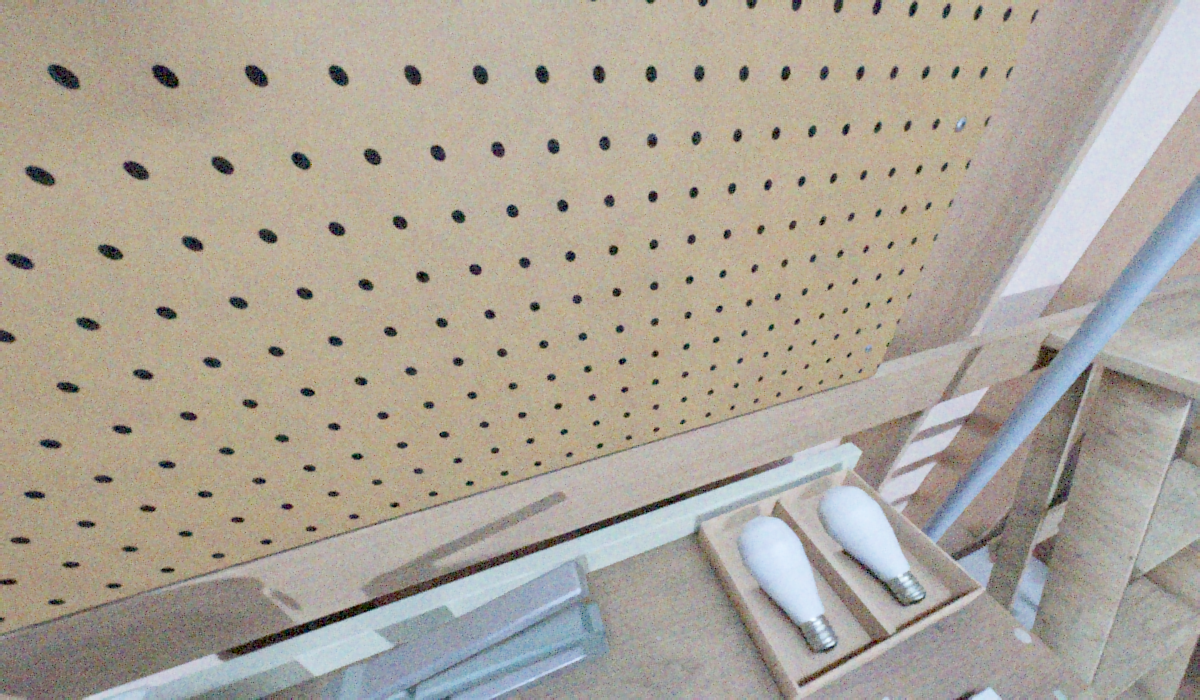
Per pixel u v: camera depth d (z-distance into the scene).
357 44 0.128
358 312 0.176
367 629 0.292
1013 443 0.400
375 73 0.134
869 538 0.330
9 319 0.136
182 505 0.198
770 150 0.202
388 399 0.206
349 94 0.135
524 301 0.202
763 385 0.319
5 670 0.220
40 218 0.125
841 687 0.280
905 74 0.205
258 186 0.140
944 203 0.272
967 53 0.211
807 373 0.331
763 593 0.336
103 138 0.121
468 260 0.180
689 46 0.163
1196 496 0.539
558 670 0.286
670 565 0.364
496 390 0.227
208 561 0.223
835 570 0.326
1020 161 0.347
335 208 0.151
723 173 0.200
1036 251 0.537
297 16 0.121
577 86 0.157
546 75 0.151
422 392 0.211
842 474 0.415
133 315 0.148
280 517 0.224
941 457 0.884
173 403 0.170
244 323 0.162
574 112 0.161
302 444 0.203
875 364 0.363
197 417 0.177
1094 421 0.461
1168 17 0.275
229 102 0.126
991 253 0.385
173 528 0.204
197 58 0.118
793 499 0.406
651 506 0.447
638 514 0.558
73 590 0.204
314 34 0.124
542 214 0.180
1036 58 0.321
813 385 0.345
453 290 0.185
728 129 0.188
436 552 0.296
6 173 0.118
